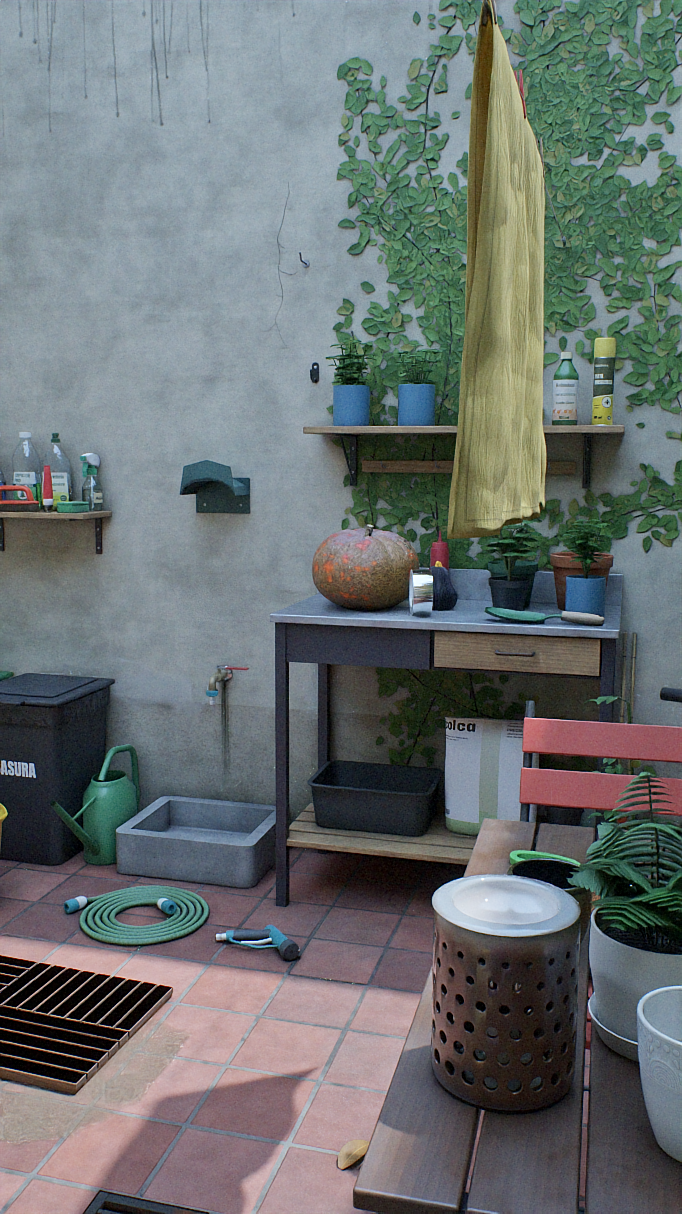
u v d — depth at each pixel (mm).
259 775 3349
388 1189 740
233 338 3184
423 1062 895
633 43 2782
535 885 892
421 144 2962
